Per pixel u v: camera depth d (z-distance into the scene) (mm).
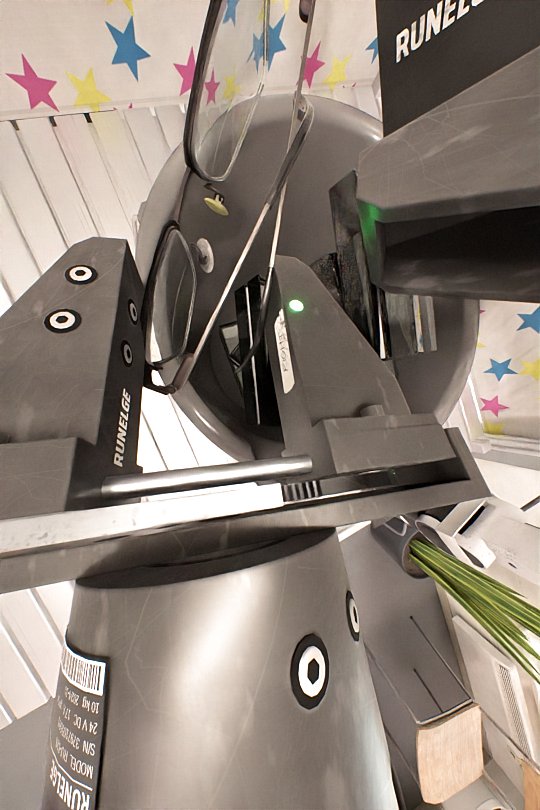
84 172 350
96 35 287
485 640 1372
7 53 275
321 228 283
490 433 554
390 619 1571
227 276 314
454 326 240
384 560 1544
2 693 345
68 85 316
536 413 461
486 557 261
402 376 284
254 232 71
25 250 335
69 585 361
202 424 167
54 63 295
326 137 199
